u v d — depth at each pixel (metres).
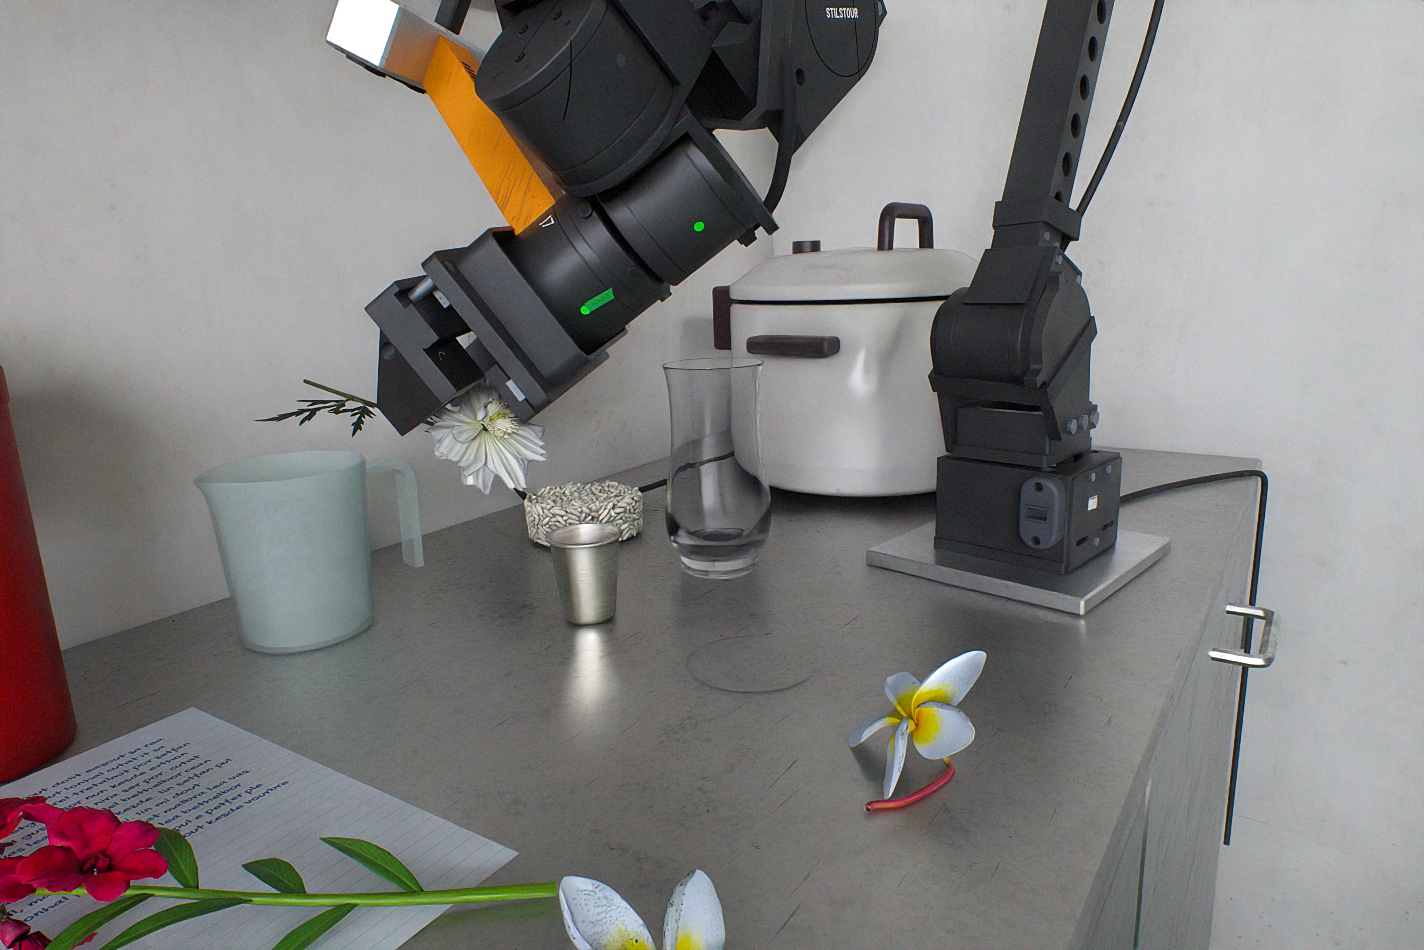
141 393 0.589
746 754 0.406
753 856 0.336
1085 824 0.347
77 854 0.286
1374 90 0.831
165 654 0.541
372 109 0.706
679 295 1.059
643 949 0.252
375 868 0.319
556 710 0.453
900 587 0.604
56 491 0.555
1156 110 0.933
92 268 0.559
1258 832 1.022
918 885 0.317
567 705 0.458
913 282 0.739
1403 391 0.864
